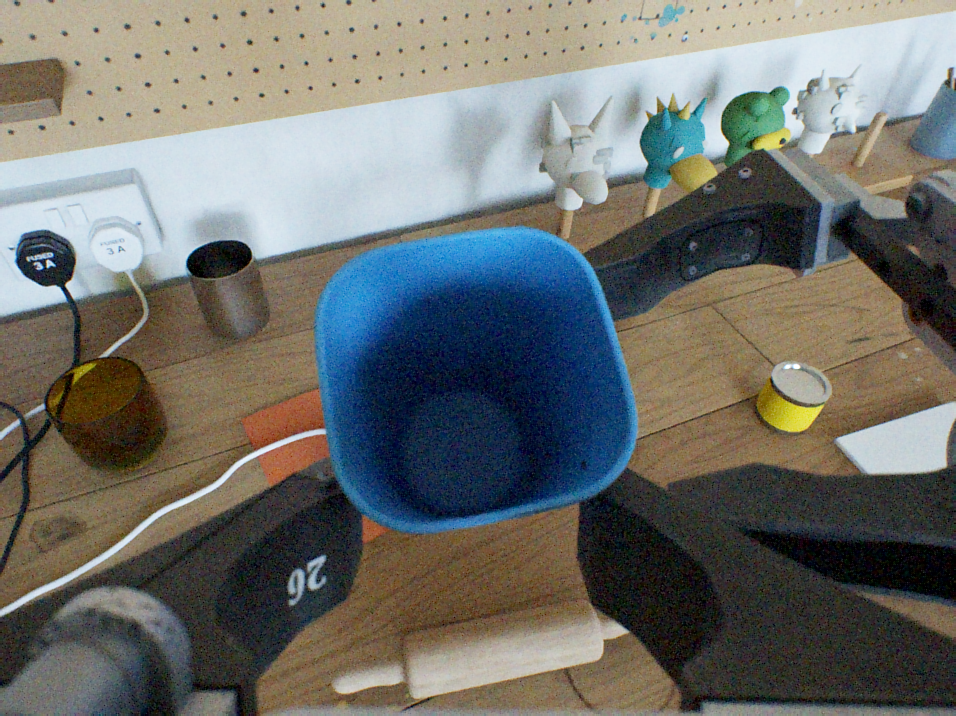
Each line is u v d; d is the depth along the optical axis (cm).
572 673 44.6
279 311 71.2
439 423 22.4
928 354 68.1
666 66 83.7
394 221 83.3
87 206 62.5
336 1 60.3
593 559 13.1
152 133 61.8
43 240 61.0
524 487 20.0
